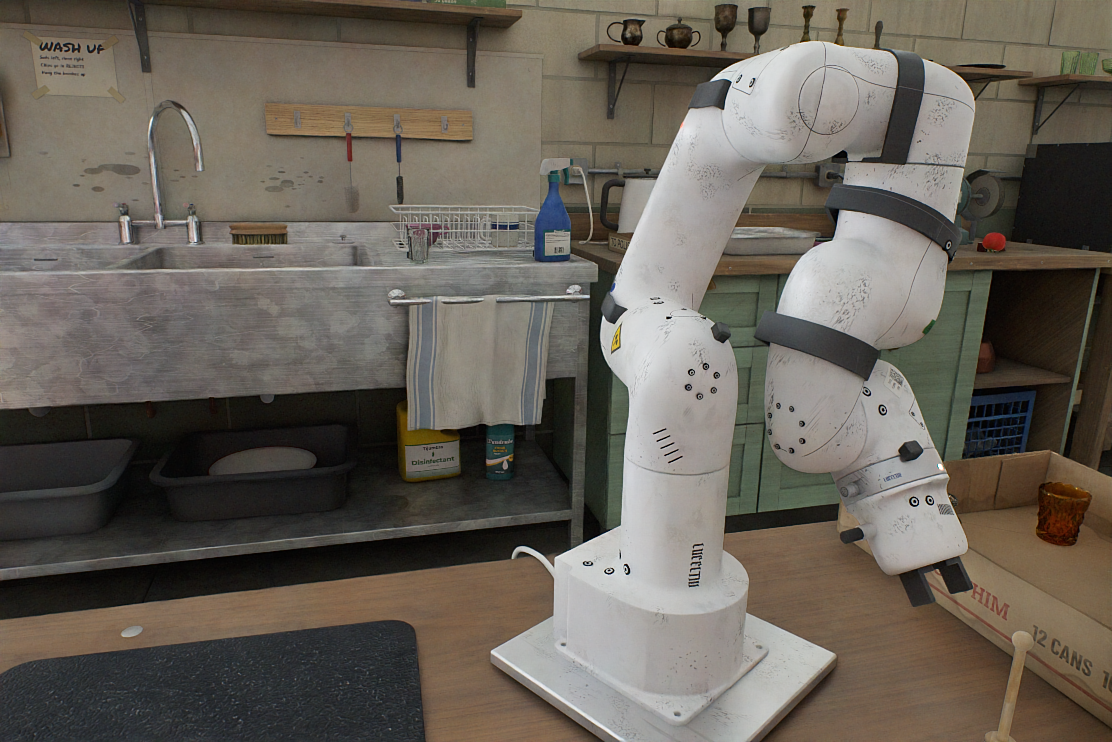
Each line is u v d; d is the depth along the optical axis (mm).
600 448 2249
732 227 648
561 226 2005
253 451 2303
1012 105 2953
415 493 2239
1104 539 856
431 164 2427
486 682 606
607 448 2198
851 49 500
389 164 2393
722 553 632
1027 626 632
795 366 543
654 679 561
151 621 678
